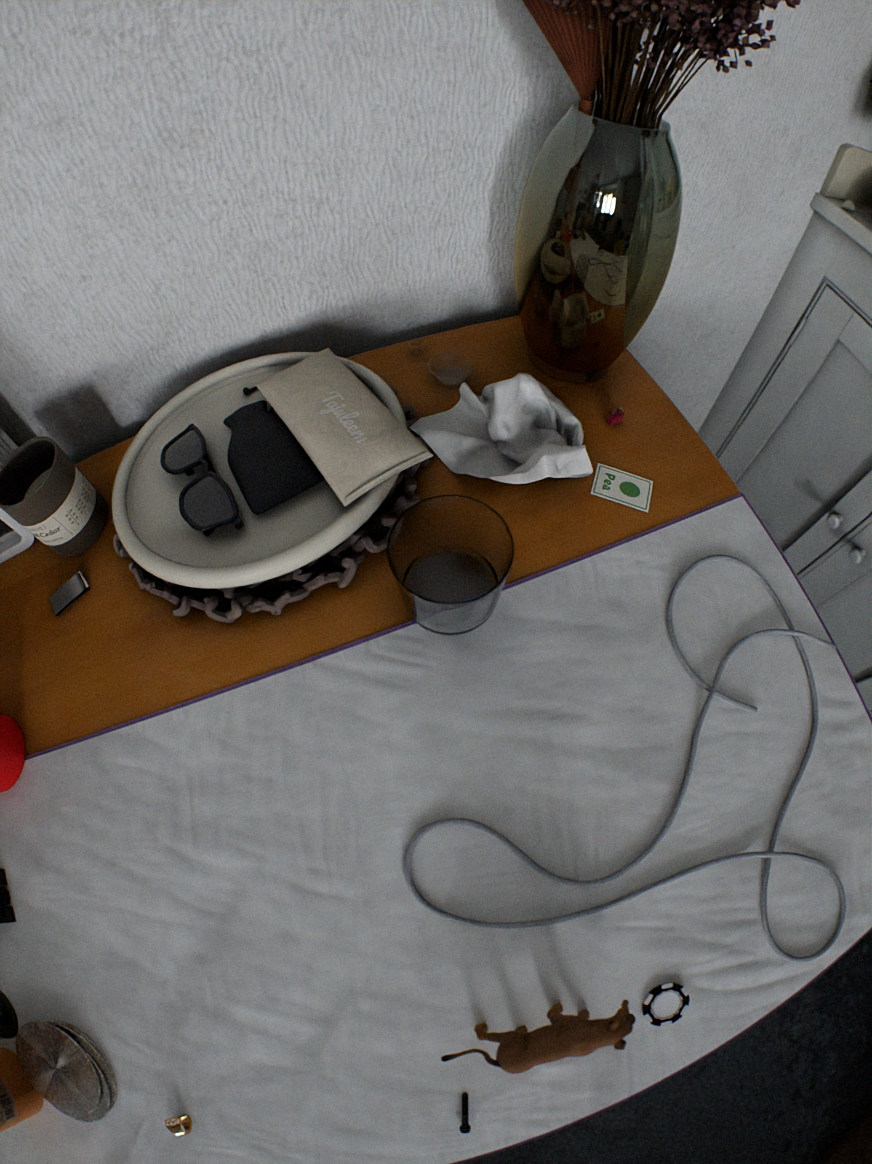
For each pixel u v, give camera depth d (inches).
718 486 19.24
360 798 14.38
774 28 11.13
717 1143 23.55
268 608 16.40
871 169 18.99
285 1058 10.53
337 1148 8.99
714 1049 10.25
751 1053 28.15
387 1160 8.83
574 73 10.37
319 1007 11.43
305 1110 9.65
